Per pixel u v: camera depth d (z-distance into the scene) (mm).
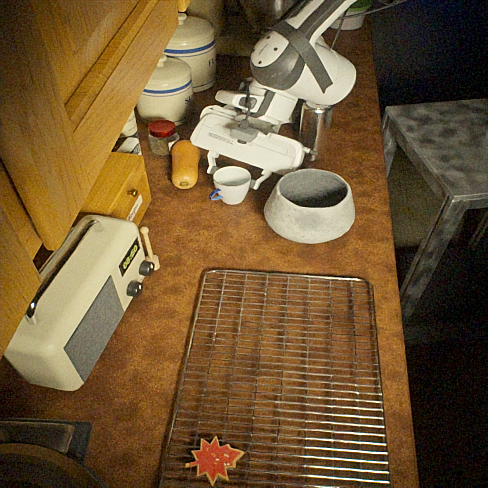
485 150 1203
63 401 719
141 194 957
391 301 849
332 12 756
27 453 473
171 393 729
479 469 1508
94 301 681
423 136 1241
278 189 868
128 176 882
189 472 639
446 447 1552
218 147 971
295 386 739
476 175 1136
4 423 499
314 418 705
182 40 1197
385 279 882
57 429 495
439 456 1533
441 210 1153
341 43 1527
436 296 1657
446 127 1270
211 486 626
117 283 745
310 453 671
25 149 255
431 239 1213
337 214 850
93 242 733
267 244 938
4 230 242
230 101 892
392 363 767
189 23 1236
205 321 817
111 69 360
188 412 710
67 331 637
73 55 303
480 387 1694
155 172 1084
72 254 679
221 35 1477
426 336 1668
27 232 310
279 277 861
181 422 699
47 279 641
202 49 1232
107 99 355
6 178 281
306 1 772
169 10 489
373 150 1147
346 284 873
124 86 386
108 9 342
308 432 691
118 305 762
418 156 1215
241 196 992
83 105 322
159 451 671
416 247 2143
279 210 863
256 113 911
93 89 336
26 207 282
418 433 1582
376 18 3793
